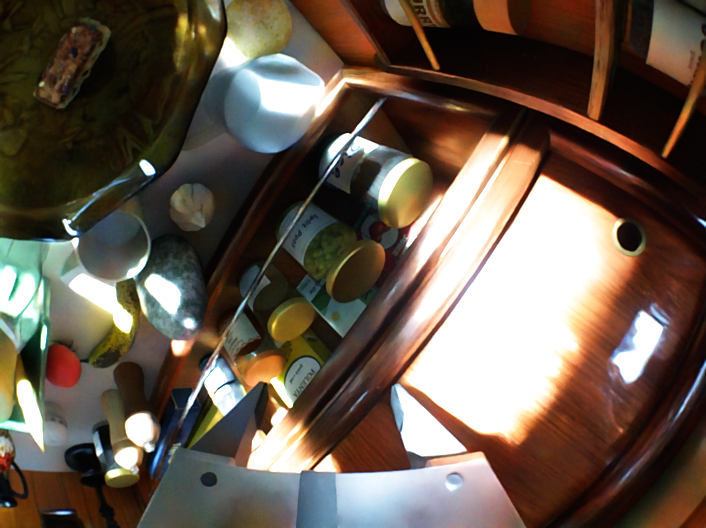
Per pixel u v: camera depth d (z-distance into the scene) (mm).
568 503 119
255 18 220
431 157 479
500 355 183
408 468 193
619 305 142
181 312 235
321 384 220
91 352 289
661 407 99
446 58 164
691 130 66
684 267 113
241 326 407
